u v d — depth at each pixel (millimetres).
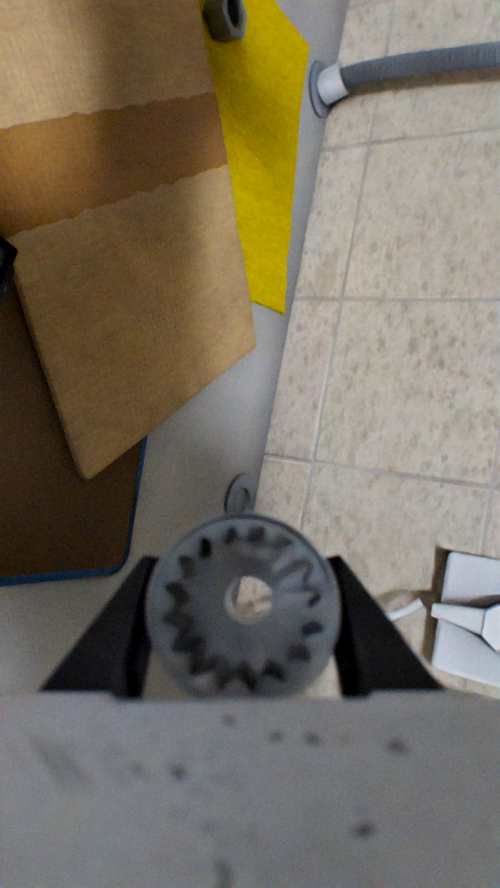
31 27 313
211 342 475
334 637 101
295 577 117
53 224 333
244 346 517
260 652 116
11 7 302
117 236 375
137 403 409
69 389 357
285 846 50
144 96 383
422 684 91
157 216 405
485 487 480
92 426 376
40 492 354
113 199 369
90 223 356
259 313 540
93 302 366
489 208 516
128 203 381
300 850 50
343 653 101
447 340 514
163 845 50
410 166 558
